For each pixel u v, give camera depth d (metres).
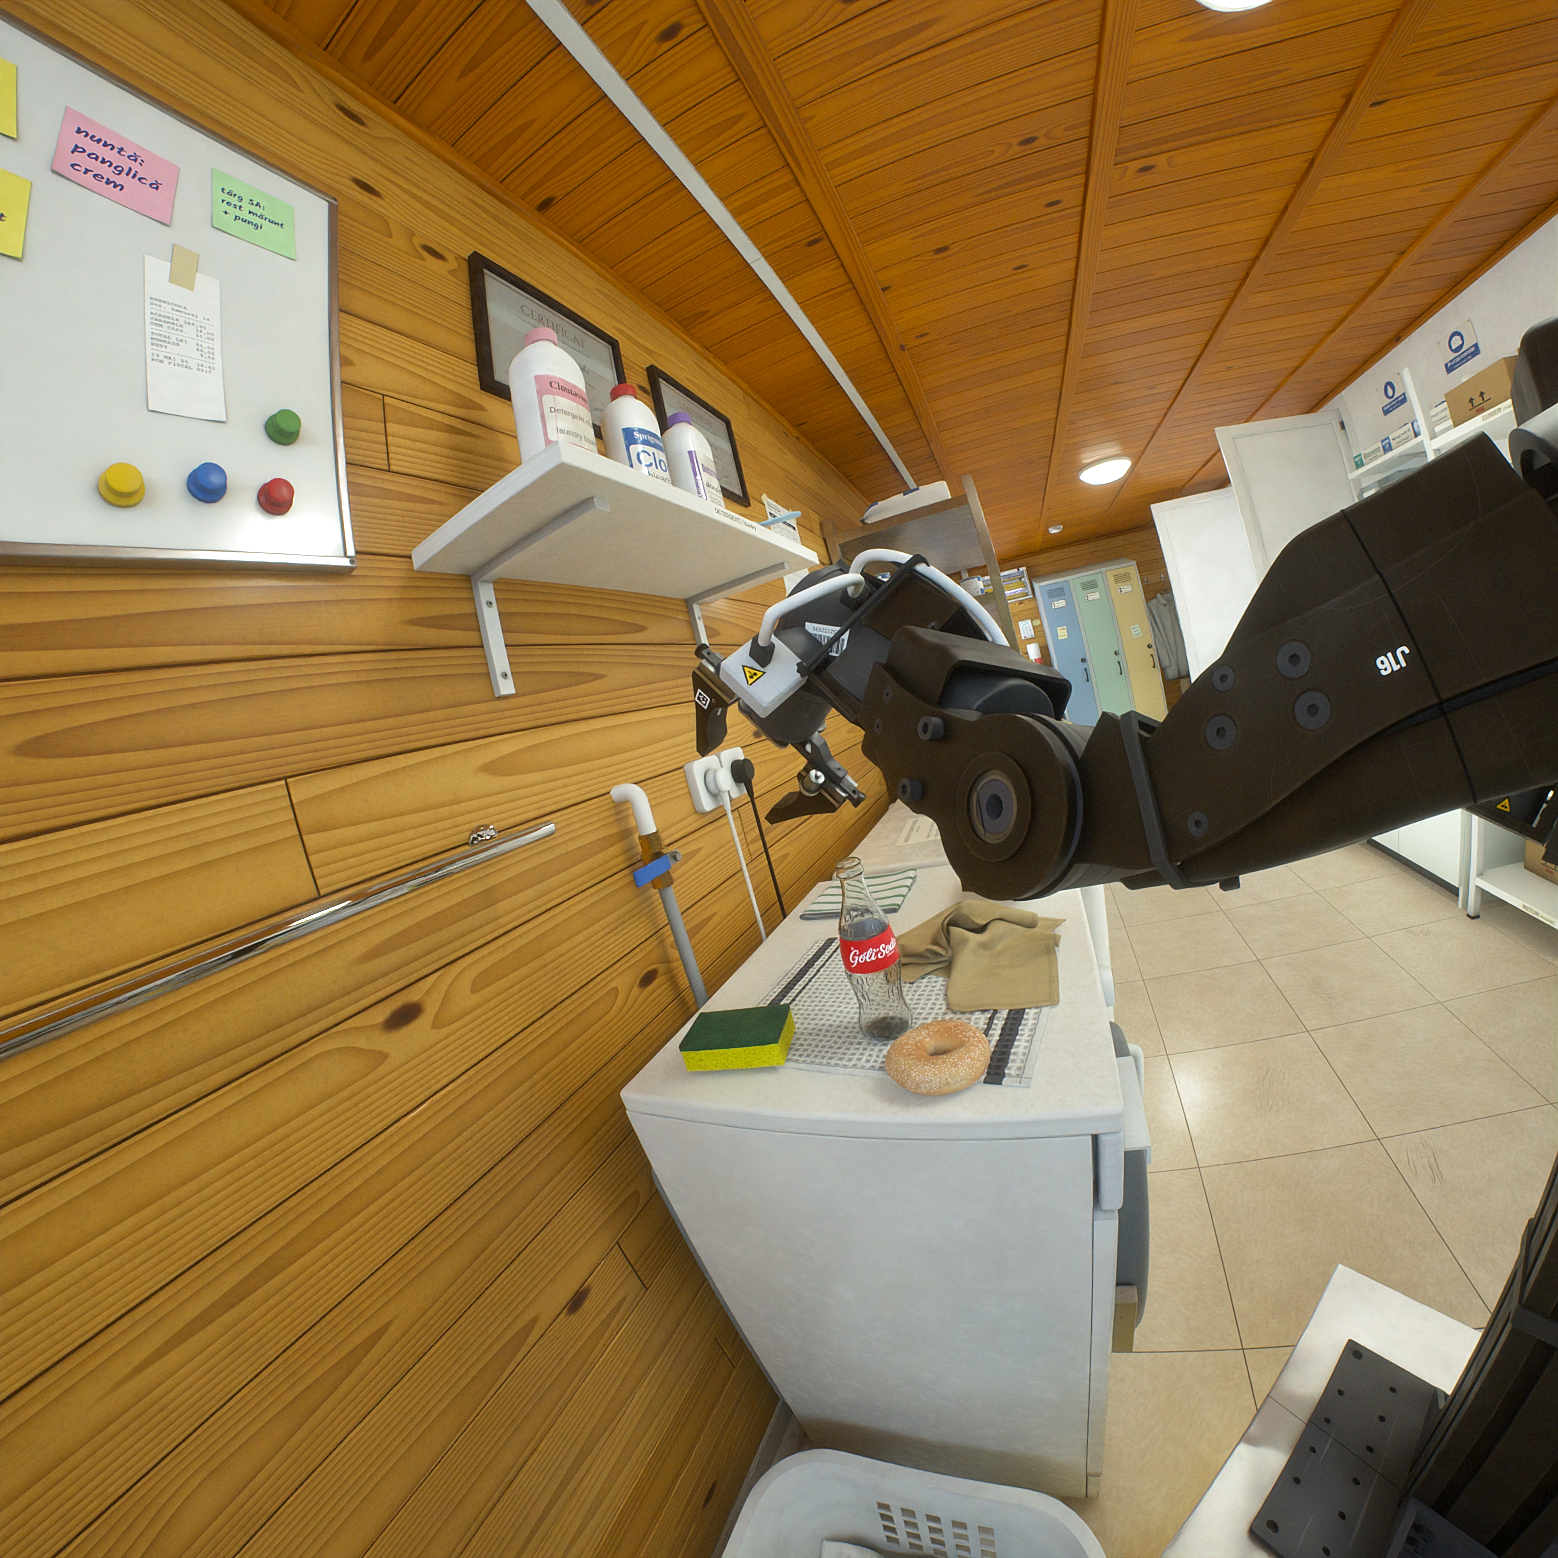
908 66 0.500
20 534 0.166
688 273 0.894
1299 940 1.523
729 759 0.933
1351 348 1.346
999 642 0.290
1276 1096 1.003
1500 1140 0.601
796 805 0.460
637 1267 0.515
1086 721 4.551
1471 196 0.603
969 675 0.219
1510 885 1.033
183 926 0.246
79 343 0.181
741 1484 0.509
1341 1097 0.902
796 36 0.440
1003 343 1.364
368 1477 0.208
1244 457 1.950
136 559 0.228
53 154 0.143
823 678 0.286
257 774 0.311
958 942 0.578
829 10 0.408
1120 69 0.485
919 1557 0.402
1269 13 0.371
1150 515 3.989
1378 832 0.086
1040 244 0.934
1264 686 0.099
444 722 0.477
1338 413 1.740
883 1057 0.463
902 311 1.164
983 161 0.694
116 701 0.224
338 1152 0.297
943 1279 0.405
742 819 0.969
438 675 0.477
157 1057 0.212
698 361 1.135
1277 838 0.100
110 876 0.210
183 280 0.231
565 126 0.503
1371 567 0.079
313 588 0.363
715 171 0.655
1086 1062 0.378
